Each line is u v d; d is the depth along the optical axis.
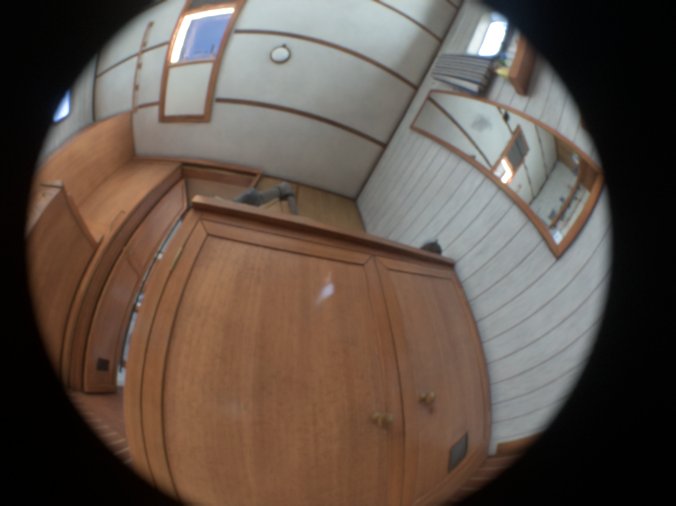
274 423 0.134
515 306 0.258
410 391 0.206
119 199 0.607
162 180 0.895
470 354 0.298
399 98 0.889
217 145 1.131
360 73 0.769
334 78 0.812
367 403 0.185
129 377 0.075
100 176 0.509
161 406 0.079
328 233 0.400
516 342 0.206
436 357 0.273
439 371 0.248
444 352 0.287
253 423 0.125
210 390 0.136
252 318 0.231
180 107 0.765
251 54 0.597
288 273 0.308
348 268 0.367
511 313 0.265
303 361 0.213
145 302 0.161
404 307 0.345
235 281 0.259
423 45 0.460
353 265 0.378
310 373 0.203
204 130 0.999
